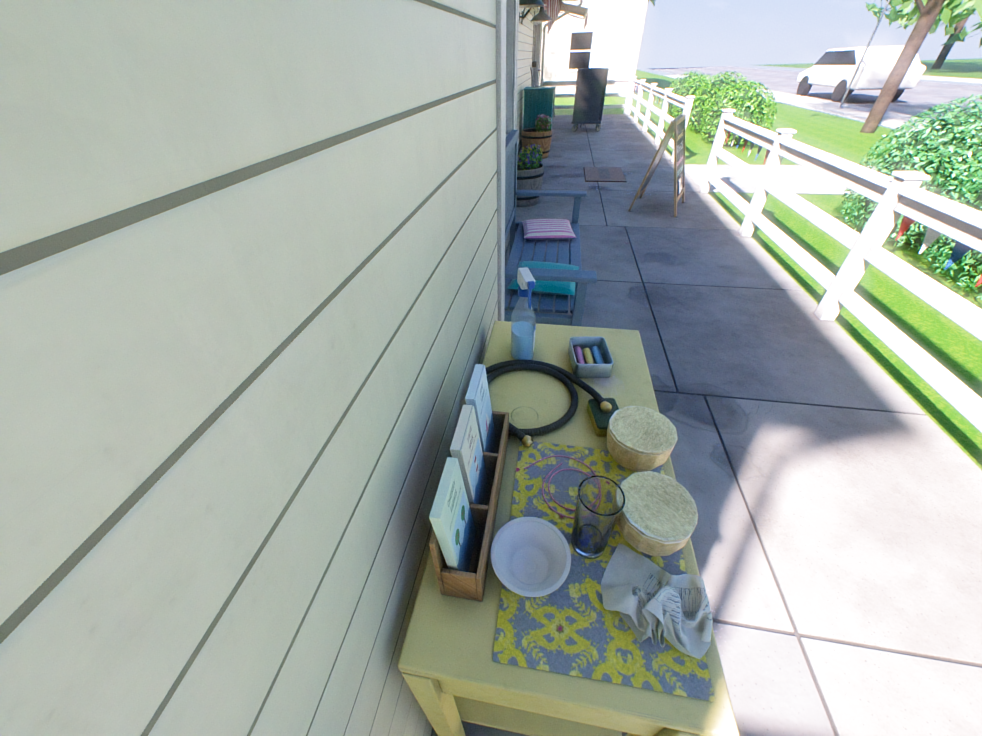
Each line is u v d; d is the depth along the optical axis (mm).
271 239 283
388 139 459
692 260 3497
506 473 816
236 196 249
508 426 854
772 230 3417
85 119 167
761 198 3671
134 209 190
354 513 458
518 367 1070
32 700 166
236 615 280
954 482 1669
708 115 7785
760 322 2679
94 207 173
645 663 554
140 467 203
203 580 249
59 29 156
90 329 175
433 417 761
